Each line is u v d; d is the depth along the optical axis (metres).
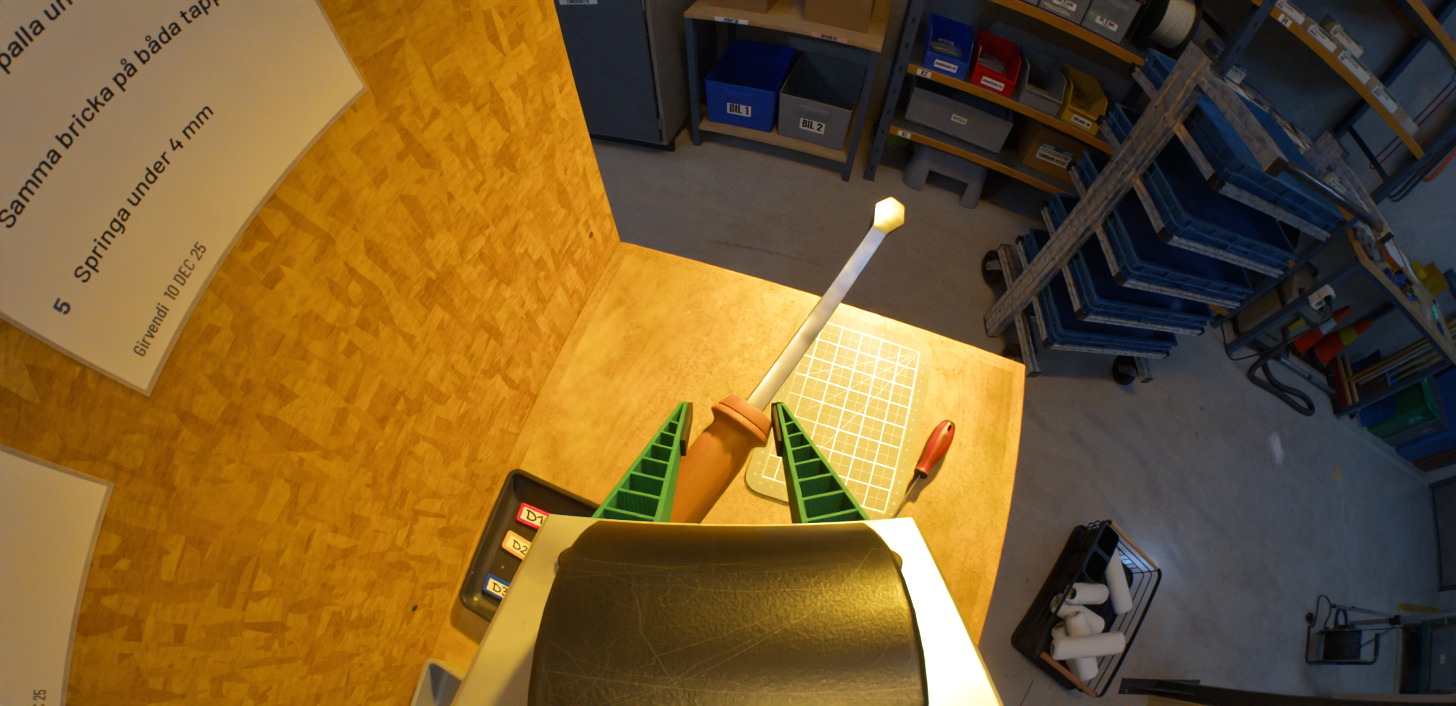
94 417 0.085
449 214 0.313
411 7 0.197
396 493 0.327
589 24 1.362
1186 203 0.758
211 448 0.154
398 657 0.343
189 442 0.140
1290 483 1.170
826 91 1.925
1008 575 1.188
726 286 0.601
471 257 0.356
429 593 0.391
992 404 0.526
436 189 0.290
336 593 0.261
